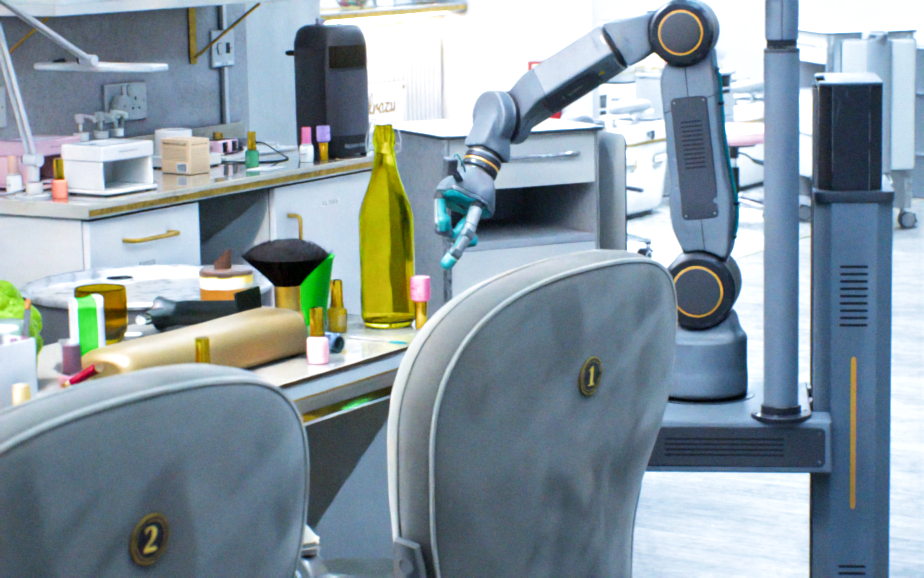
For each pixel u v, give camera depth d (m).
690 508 5.517
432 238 5.754
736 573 4.967
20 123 4.612
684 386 3.558
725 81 11.341
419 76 8.799
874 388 3.471
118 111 5.103
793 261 3.396
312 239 5.175
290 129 5.890
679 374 3.561
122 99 5.202
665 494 5.655
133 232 4.647
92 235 4.542
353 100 5.308
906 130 10.120
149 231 4.690
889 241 3.453
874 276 3.444
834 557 3.518
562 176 5.794
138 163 4.763
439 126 5.889
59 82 5.068
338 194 5.250
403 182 5.879
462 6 8.808
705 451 3.443
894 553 5.097
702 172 3.534
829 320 3.465
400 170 5.889
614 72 3.580
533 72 3.583
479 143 3.579
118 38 5.225
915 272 9.034
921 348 7.469
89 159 4.647
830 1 12.484
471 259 5.710
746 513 5.461
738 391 3.574
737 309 8.271
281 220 5.071
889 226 3.449
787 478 5.790
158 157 5.144
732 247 3.580
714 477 5.815
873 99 3.423
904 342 7.578
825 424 3.417
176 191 4.739
